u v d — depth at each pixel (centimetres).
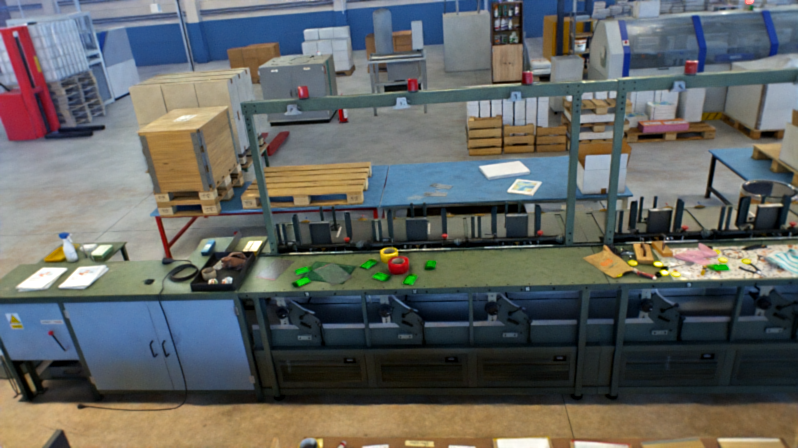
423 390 363.6
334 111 1050.2
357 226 409.1
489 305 334.7
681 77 306.2
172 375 374.0
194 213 540.7
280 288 339.2
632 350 336.6
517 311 338.8
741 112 789.5
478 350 346.2
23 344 374.4
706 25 826.1
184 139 507.6
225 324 352.1
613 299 363.7
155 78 670.2
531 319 337.2
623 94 312.8
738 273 312.8
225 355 362.9
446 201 522.6
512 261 345.6
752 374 337.3
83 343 369.1
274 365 366.2
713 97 839.8
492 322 344.9
